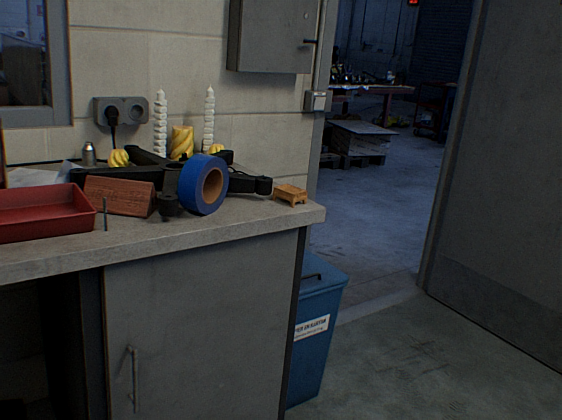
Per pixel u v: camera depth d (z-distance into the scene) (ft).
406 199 14.583
